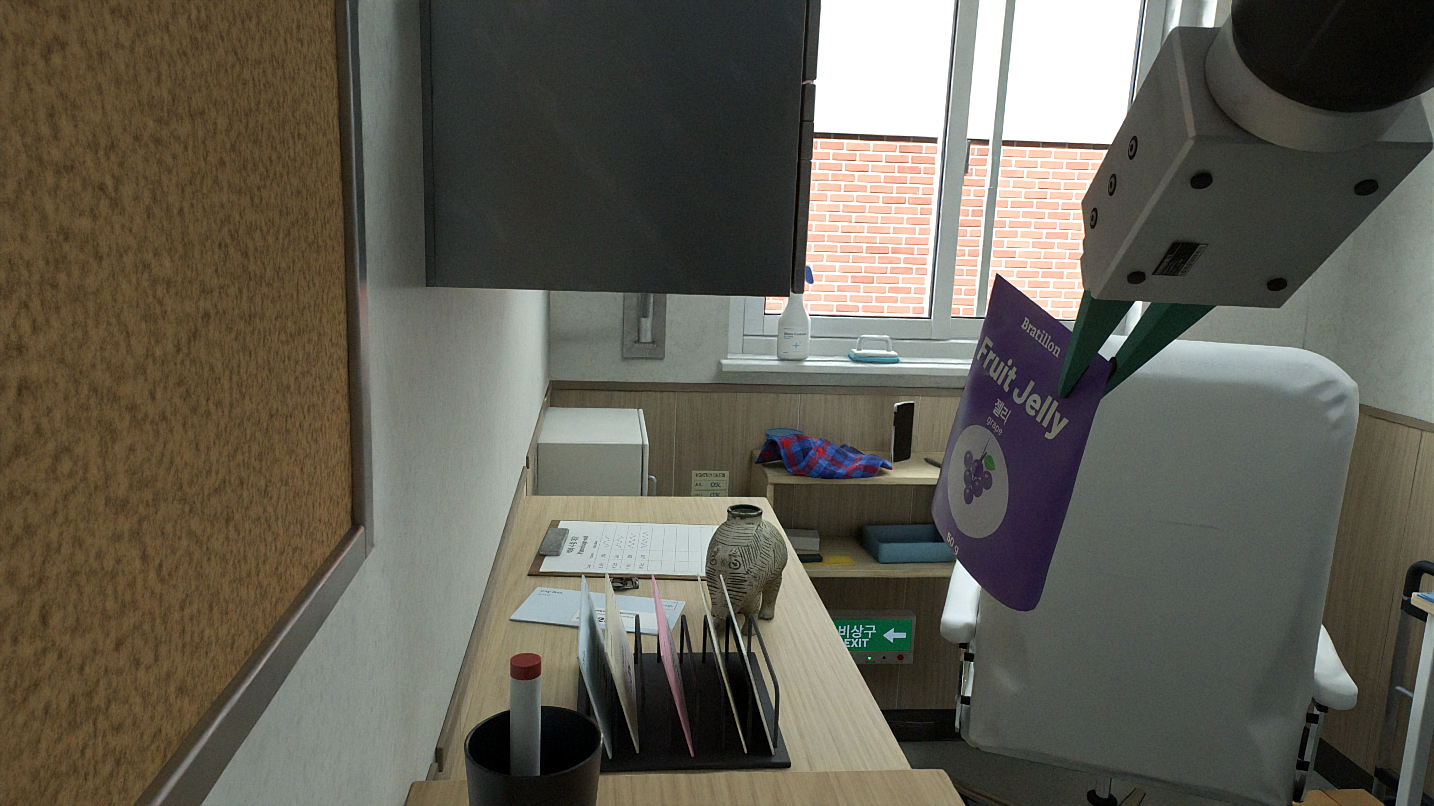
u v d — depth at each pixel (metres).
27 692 0.199
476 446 1.001
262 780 0.381
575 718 0.584
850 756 0.909
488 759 0.574
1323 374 1.424
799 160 0.723
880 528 2.448
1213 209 0.326
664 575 1.318
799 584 1.314
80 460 0.216
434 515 0.756
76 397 0.214
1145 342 0.435
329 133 0.402
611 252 0.710
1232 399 1.460
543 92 0.684
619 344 2.365
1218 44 0.301
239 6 0.304
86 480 0.218
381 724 0.586
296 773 0.423
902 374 2.398
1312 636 1.537
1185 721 1.618
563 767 0.590
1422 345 2.290
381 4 0.555
